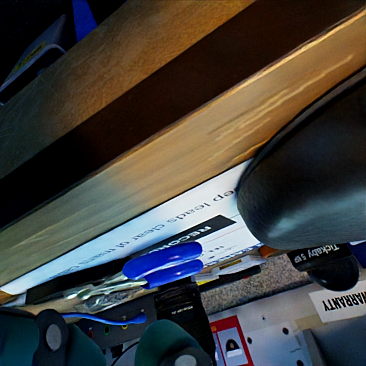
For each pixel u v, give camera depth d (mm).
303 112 74
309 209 72
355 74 68
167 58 90
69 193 79
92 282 155
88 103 107
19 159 117
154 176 84
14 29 742
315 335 404
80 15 519
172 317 253
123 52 114
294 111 75
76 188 77
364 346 369
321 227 80
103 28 149
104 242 126
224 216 146
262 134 81
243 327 461
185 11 101
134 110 76
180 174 88
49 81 154
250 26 66
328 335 396
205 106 61
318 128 67
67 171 79
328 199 67
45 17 738
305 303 430
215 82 62
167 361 66
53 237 104
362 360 364
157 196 99
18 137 133
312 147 68
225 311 490
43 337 63
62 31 617
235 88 60
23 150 120
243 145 83
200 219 138
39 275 143
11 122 153
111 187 83
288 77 61
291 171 73
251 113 70
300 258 352
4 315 58
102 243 126
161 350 70
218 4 90
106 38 137
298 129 73
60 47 529
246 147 85
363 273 410
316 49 56
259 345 435
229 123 71
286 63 57
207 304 529
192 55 74
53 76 154
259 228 96
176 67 75
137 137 68
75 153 82
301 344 407
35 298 155
